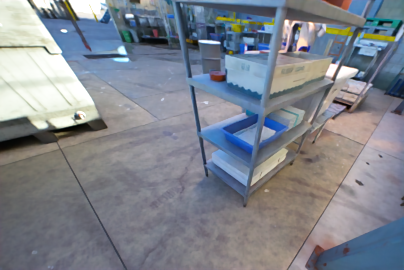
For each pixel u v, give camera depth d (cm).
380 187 154.1
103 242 96.9
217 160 124.2
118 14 600.3
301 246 106.1
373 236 61.5
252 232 109.8
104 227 103.5
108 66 379.9
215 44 270.9
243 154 89.7
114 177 134.5
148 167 146.6
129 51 534.6
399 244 48.8
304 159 176.4
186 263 92.6
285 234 110.8
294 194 138.1
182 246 99.2
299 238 109.5
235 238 105.7
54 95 140.5
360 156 190.7
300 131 115.8
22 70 121.2
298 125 122.6
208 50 274.3
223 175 121.8
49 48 122.9
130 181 132.9
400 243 48.4
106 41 645.0
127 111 222.4
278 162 134.5
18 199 112.5
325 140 211.4
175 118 219.6
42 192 118.2
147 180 135.3
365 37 418.1
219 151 126.0
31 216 104.5
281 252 101.7
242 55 64.0
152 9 671.6
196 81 74.3
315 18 56.4
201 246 100.2
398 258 51.9
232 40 681.9
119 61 424.0
